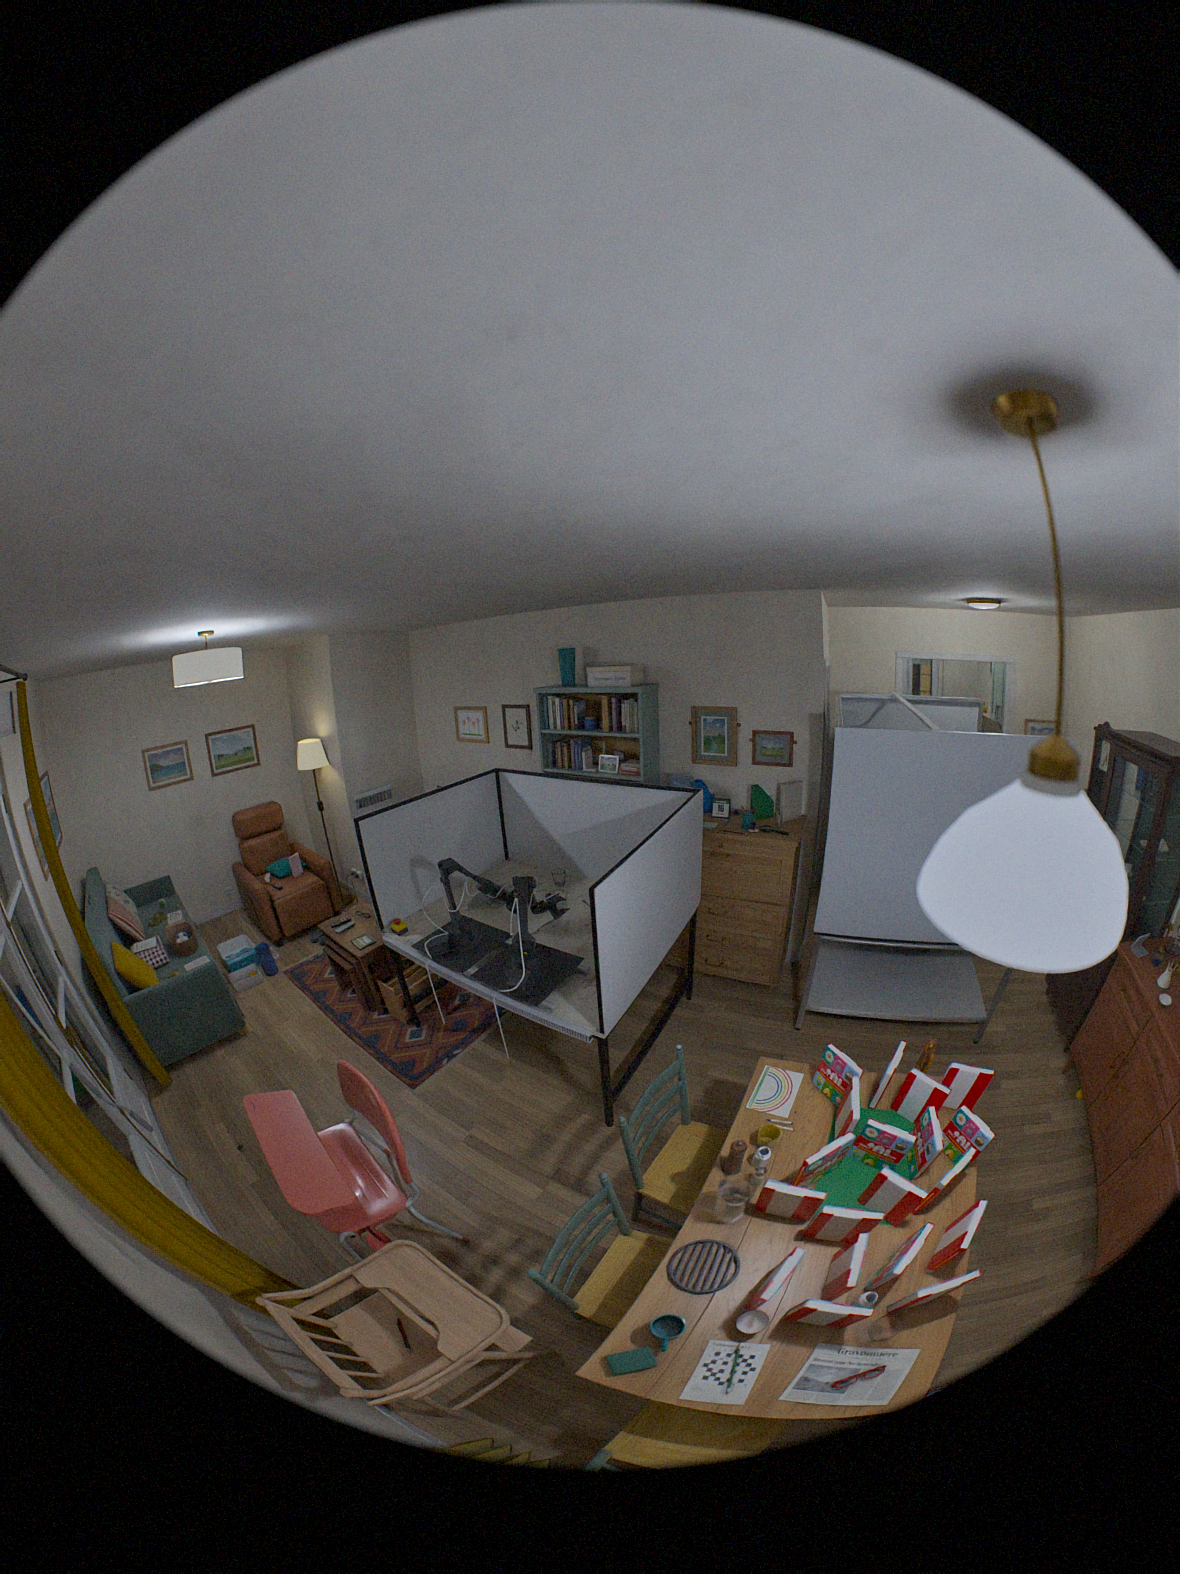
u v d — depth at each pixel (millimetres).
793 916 2813
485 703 3816
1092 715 2075
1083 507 521
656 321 332
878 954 2434
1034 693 2653
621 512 1038
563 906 2526
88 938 1089
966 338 242
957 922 407
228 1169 926
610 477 800
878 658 3336
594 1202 758
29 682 1331
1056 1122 823
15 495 163
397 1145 916
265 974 2570
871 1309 231
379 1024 2312
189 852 3033
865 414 474
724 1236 652
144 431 267
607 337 361
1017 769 1464
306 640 3589
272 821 3492
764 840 2378
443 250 203
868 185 103
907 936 1811
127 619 1087
